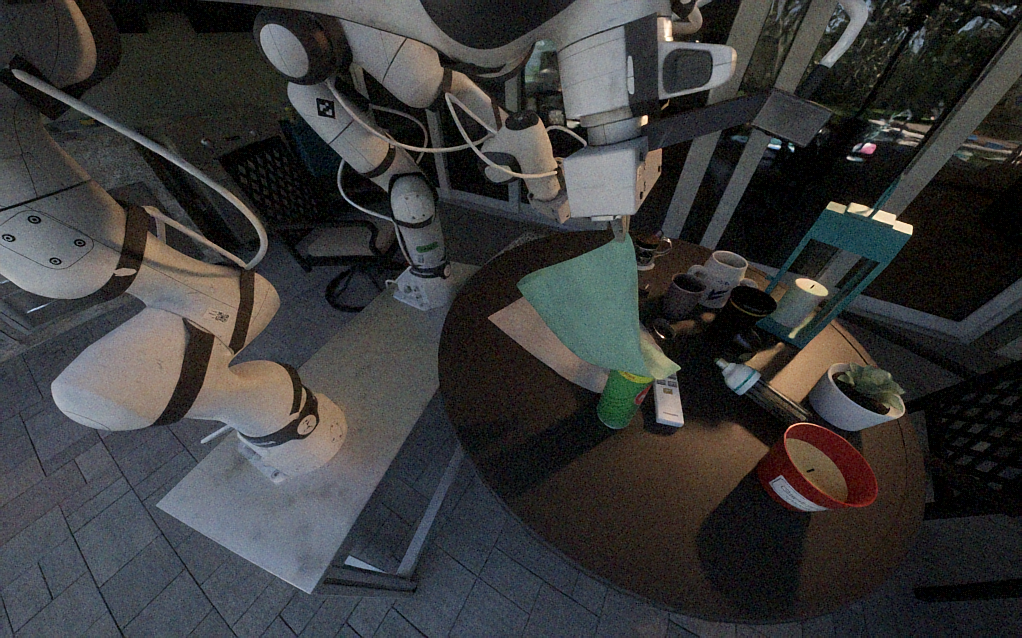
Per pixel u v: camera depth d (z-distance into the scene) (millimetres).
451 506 1019
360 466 569
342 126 561
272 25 398
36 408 1211
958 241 2798
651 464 469
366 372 735
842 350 665
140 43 1797
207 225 2461
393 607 823
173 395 320
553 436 499
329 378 718
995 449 645
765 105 185
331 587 473
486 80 285
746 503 428
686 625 808
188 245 1930
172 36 1908
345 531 490
